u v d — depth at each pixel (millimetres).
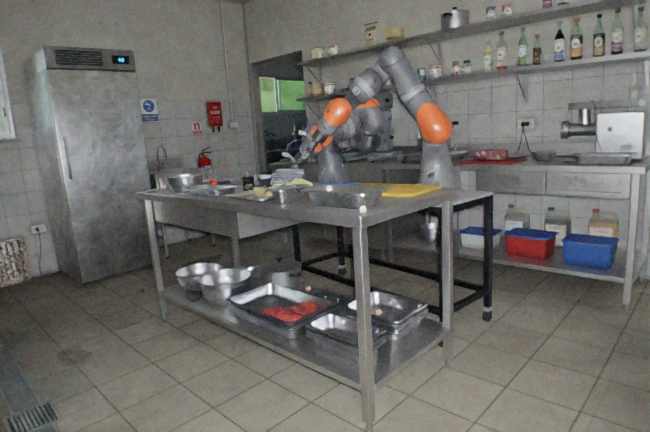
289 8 4787
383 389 1904
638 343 2090
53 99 3266
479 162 2963
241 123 5483
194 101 4991
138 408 1869
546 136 3193
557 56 2913
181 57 4823
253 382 2029
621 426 1531
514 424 1606
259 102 5591
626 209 2909
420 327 2036
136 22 4424
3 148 3697
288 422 1724
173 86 4790
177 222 2492
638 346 2063
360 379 1600
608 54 2788
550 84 3103
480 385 1875
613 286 2828
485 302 2456
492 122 3461
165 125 4768
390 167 3406
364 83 2214
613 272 2535
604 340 2153
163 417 1798
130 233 3803
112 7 4237
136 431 1715
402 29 3710
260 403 1862
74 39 4021
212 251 4488
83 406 1898
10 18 3627
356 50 3931
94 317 2924
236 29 5297
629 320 2338
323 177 2947
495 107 3420
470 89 3535
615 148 2537
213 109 5134
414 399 1815
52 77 3244
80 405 1907
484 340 2266
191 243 4902
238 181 2589
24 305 3229
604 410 1629
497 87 3378
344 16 4284
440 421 1662
